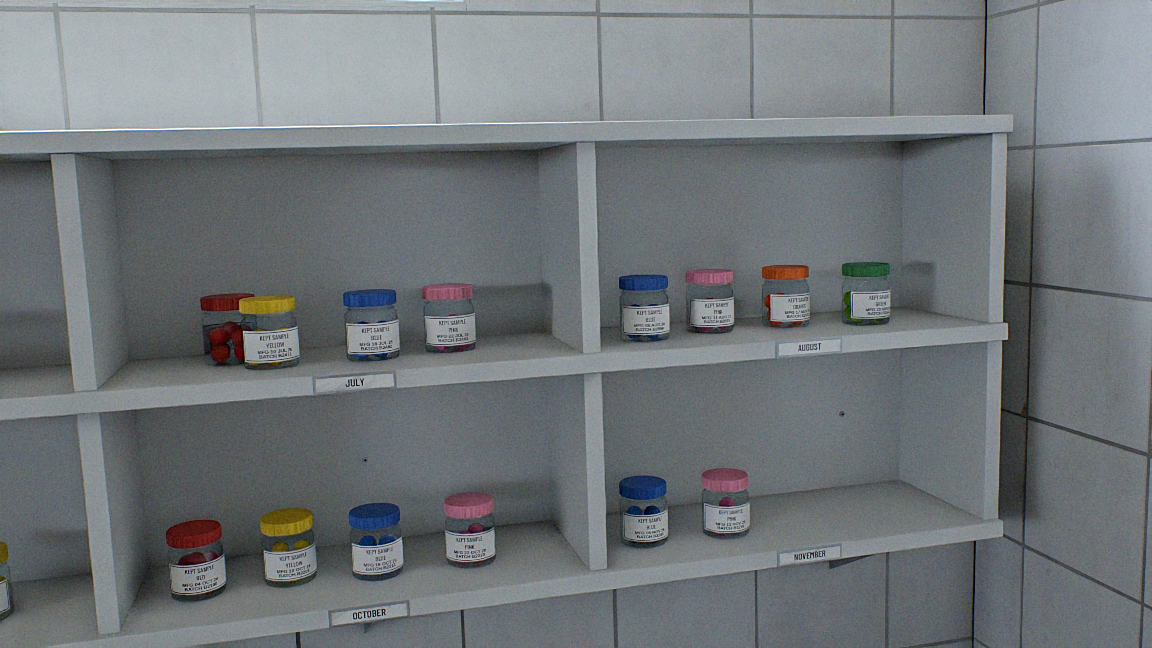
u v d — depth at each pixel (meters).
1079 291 1.217
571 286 1.091
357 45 1.151
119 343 1.066
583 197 1.042
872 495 1.322
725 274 1.156
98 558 0.965
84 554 1.134
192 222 1.120
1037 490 1.310
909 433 1.357
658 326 1.115
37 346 1.096
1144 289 1.120
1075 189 1.211
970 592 1.454
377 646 1.242
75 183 0.921
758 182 1.284
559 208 1.121
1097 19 1.160
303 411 1.176
